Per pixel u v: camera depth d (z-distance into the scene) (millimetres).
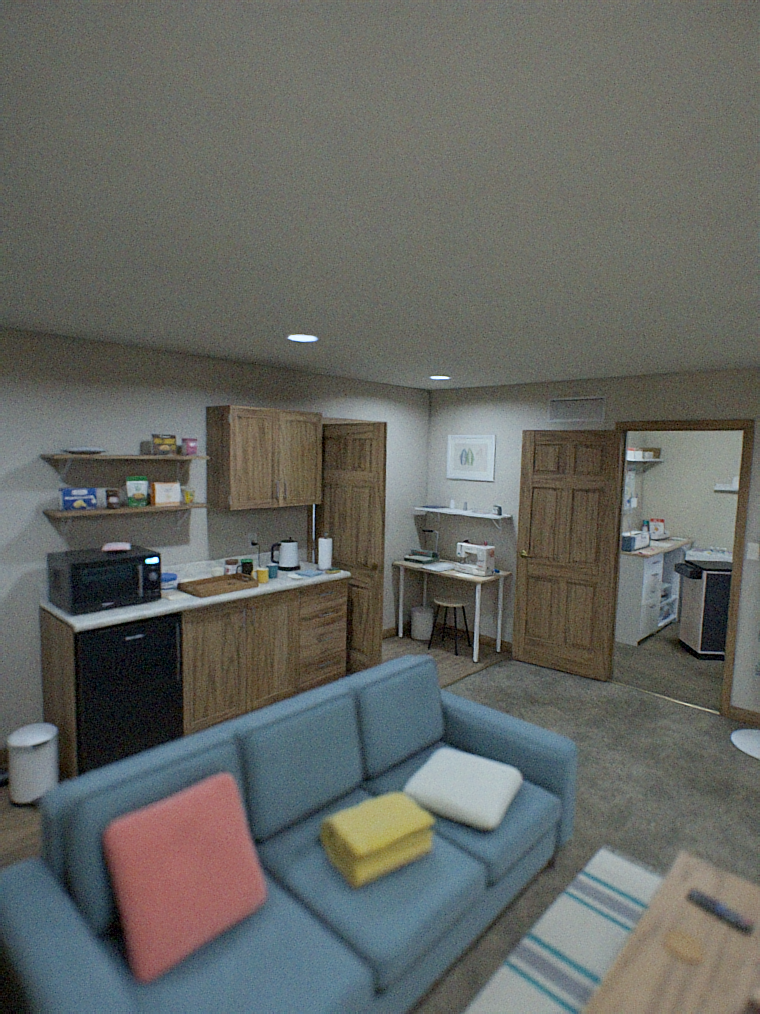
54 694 3162
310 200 1405
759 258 1738
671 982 1503
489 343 3189
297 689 3993
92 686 2959
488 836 2062
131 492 3496
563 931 2168
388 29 828
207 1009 1409
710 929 1675
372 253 1774
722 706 4021
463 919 1892
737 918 1694
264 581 3815
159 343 3432
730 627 3958
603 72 911
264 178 1296
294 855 1938
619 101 984
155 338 3274
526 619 4926
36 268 2008
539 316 2536
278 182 1314
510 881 2115
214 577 3788
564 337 2978
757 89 943
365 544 4293
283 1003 1436
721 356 3425
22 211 1514
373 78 938
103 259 1892
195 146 1165
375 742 2385
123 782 1683
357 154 1181
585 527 4572
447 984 1946
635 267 1847
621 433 4363
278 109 1031
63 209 1495
